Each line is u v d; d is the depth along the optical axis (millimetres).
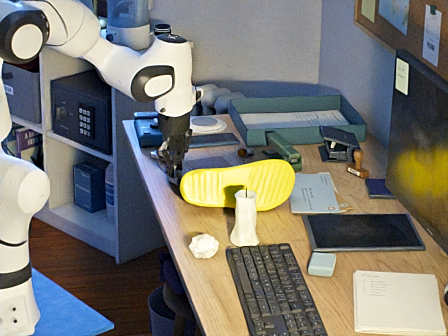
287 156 2652
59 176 3978
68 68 3861
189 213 2407
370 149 2795
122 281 3657
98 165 4114
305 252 2239
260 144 2793
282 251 2200
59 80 3770
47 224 4060
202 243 2193
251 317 1962
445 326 1964
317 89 3424
